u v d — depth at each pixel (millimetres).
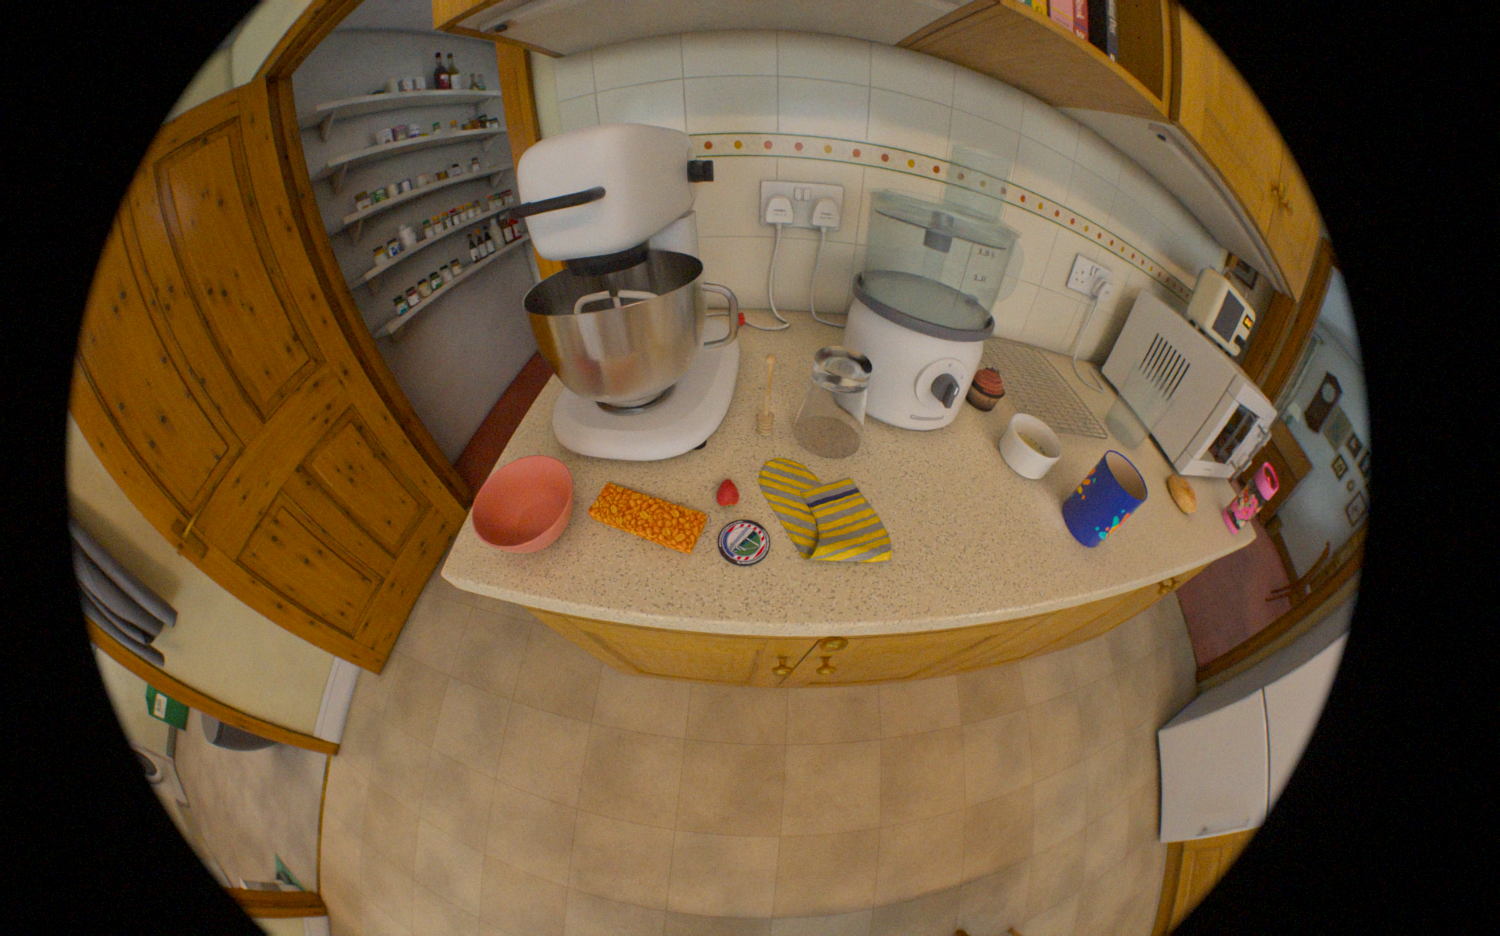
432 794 638
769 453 422
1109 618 527
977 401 464
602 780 787
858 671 655
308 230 464
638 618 304
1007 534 326
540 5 133
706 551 339
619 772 810
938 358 351
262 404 468
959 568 307
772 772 809
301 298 514
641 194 247
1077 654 862
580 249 263
